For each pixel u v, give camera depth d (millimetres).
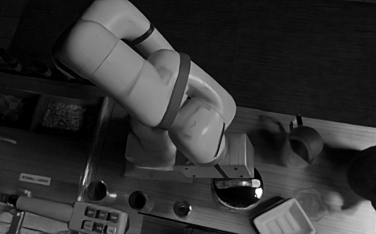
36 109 1040
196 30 1946
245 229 839
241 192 733
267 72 1794
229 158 603
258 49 1849
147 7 2050
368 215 811
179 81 514
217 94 536
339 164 861
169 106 516
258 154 898
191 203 879
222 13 1959
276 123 920
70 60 496
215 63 1856
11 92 1121
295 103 1714
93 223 631
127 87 501
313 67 1769
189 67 522
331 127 896
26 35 2103
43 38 2078
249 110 944
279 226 809
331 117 1664
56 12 2134
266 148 901
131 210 894
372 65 1726
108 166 945
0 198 692
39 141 981
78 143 962
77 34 481
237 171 617
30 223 915
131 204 791
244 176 637
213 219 858
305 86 1739
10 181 951
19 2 2210
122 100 515
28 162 963
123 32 610
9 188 944
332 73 1743
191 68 526
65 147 963
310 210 833
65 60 507
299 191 852
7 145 991
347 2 1875
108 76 495
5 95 1174
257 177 744
